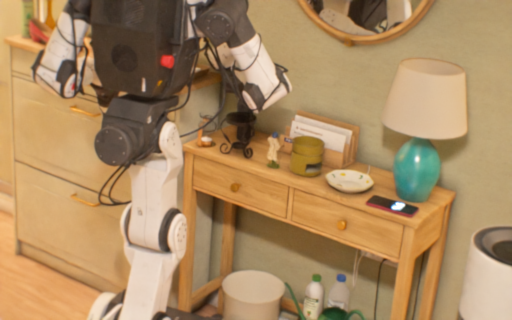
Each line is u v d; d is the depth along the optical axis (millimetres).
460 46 2620
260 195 2823
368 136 2888
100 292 3528
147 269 2756
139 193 2657
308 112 2997
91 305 3432
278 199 2786
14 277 3586
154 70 2325
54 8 3567
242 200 2873
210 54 2669
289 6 2924
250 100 2484
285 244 3215
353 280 3030
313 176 2770
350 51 2839
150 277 2752
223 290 3101
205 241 3374
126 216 2719
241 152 2917
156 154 2646
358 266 3055
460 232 2791
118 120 2412
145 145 2438
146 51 2306
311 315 3029
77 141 3334
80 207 3430
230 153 2901
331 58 2887
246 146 2872
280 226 3206
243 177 2843
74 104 3290
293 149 2755
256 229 3275
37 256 3714
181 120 3023
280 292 3187
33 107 3426
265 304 3050
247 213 3279
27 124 3475
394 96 2522
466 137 2689
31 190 3575
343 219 2663
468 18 2581
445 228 2772
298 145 2727
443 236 2777
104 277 3467
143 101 2457
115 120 2414
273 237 3239
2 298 3430
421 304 2888
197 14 2370
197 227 3298
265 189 2805
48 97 3363
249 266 3346
